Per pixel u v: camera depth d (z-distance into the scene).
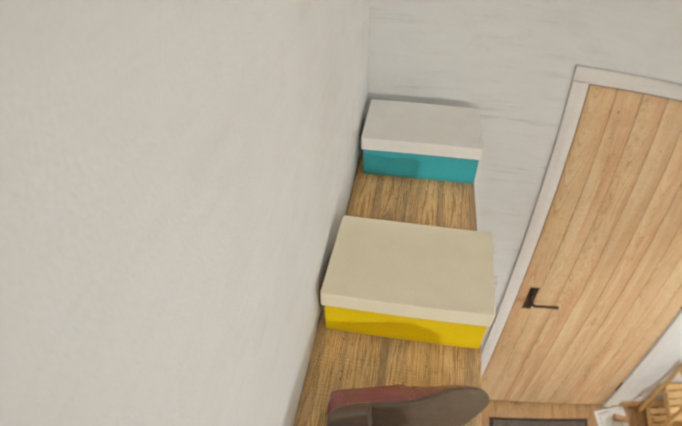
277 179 0.559
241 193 0.442
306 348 0.856
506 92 1.362
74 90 0.196
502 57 1.291
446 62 1.333
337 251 0.935
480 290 0.857
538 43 1.241
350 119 1.123
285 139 0.574
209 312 0.389
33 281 0.180
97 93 0.214
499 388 2.523
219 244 0.400
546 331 2.108
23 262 0.173
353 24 1.009
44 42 0.169
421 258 0.919
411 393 0.761
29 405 0.173
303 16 0.586
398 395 0.762
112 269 0.244
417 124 1.284
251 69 0.428
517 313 2.047
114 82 0.226
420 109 1.345
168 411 0.319
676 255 1.668
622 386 2.352
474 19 1.232
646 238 1.639
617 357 2.185
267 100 0.487
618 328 2.024
